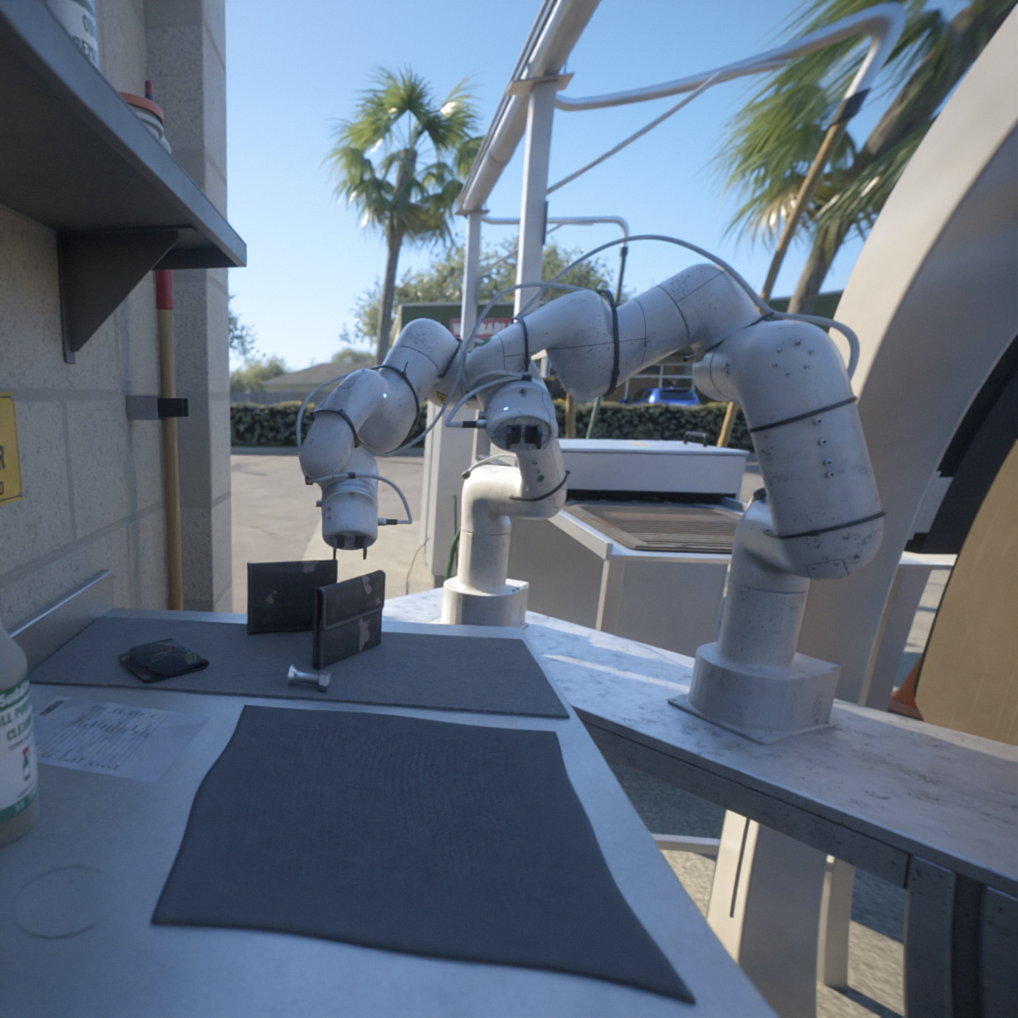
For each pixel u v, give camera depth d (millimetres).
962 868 623
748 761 742
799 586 774
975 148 943
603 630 1371
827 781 708
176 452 1131
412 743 625
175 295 1217
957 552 1041
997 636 933
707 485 1922
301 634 911
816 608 1066
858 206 12708
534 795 542
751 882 1196
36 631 802
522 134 3773
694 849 1456
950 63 13390
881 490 1013
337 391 928
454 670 790
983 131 944
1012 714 927
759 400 664
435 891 437
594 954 382
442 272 48630
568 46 2882
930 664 996
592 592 2051
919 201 976
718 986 369
